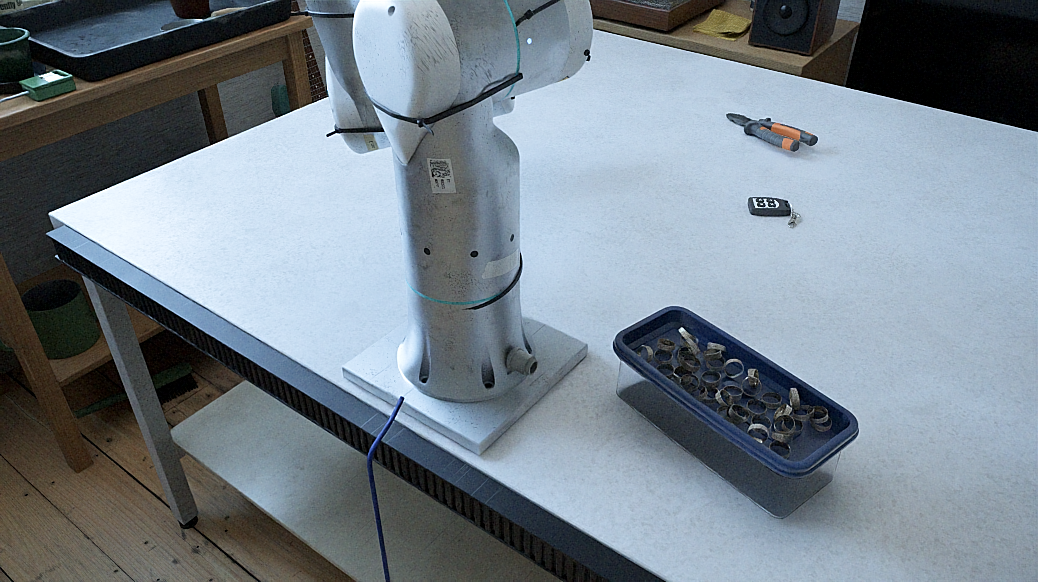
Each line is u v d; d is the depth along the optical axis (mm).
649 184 1324
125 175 2157
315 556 1620
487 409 879
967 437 867
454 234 784
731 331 1014
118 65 1542
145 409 1476
